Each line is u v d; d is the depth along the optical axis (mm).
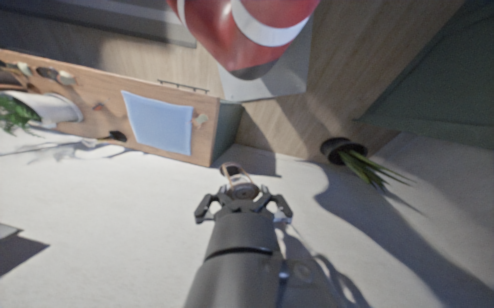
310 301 72
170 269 292
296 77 747
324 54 673
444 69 443
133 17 718
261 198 198
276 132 993
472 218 475
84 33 814
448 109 390
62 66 485
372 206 677
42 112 504
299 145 1026
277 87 795
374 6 552
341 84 738
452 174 564
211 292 72
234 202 185
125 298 242
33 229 310
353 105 791
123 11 710
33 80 548
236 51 219
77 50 885
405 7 540
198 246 346
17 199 365
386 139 879
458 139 340
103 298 237
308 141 991
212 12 206
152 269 286
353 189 806
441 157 619
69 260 274
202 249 341
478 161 513
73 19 775
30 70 494
